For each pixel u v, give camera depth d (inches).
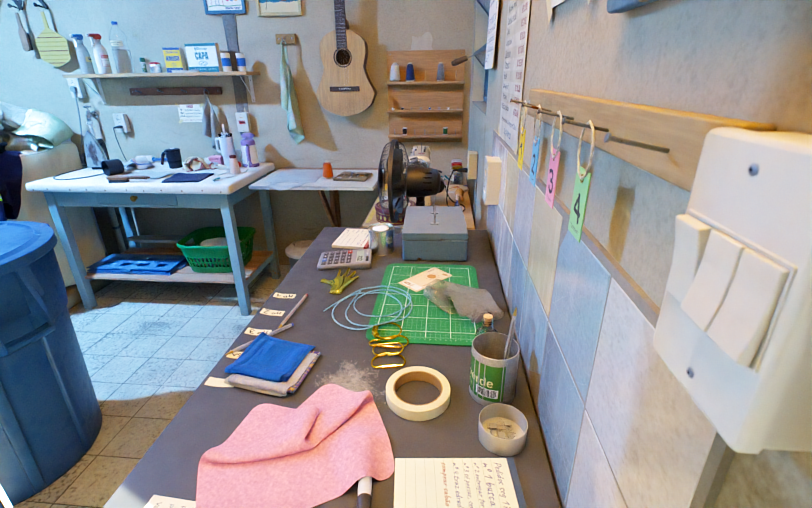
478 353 24.48
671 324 8.27
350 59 94.16
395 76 95.33
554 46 23.32
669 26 11.28
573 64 19.79
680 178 9.33
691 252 7.36
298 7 93.86
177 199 90.61
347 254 45.82
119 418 70.41
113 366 83.20
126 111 107.69
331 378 27.96
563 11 21.68
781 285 5.55
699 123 8.68
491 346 26.86
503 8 44.18
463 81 94.27
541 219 24.16
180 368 82.33
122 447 64.81
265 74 100.89
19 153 93.70
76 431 61.43
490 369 24.21
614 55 14.99
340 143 105.53
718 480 8.72
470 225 69.82
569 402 18.31
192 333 93.56
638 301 12.19
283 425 24.09
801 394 5.95
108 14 99.01
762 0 7.94
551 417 21.08
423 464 21.36
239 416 24.94
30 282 51.74
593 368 15.48
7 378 51.71
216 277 99.88
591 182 17.01
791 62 7.23
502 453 21.99
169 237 113.48
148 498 20.14
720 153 6.92
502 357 26.88
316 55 98.09
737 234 6.48
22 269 50.99
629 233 13.42
